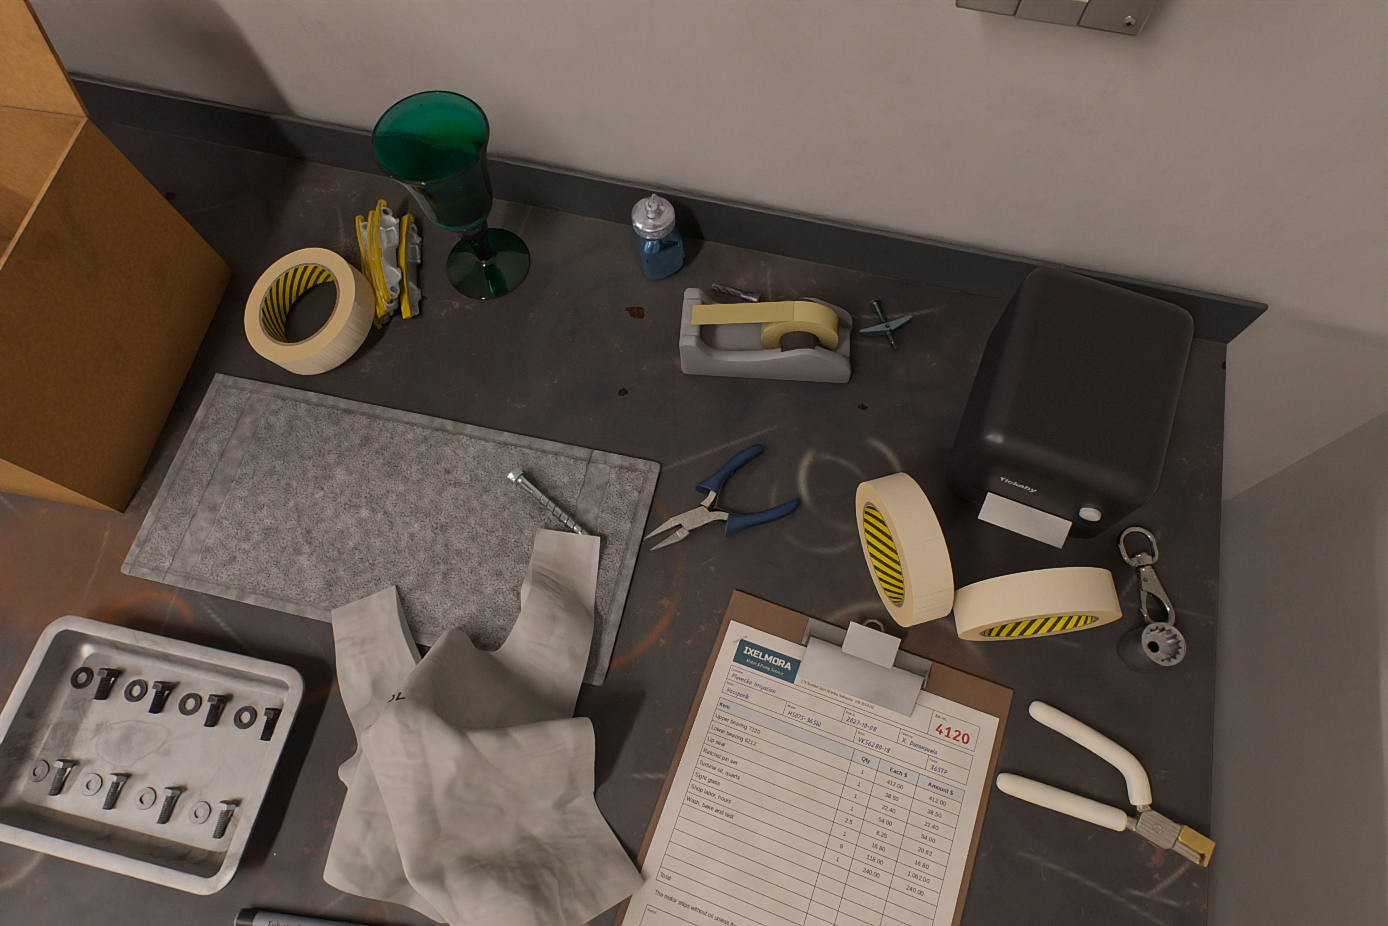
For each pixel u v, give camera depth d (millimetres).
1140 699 630
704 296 711
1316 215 614
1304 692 833
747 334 729
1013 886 586
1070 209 671
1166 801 603
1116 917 577
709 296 770
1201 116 562
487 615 662
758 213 734
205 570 682
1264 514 973
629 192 753
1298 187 595
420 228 807
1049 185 653
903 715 626
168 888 601
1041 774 612
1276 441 908
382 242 766
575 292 776
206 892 572
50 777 627
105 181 635
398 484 705
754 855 594
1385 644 741
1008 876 588
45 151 656
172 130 851
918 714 626
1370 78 508
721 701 634
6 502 714
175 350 736
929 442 711
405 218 791
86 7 749
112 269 655
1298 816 801
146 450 721
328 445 720
